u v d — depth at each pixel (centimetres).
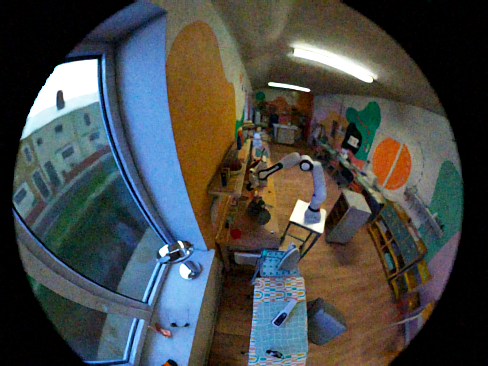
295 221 126.9
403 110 78.3
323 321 56.4
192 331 46.8
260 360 37.1
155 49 16.7
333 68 121.3
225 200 140.1
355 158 293.9
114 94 24.3
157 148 41.9
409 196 105.6
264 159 159.1
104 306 20.4
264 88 573.6
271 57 147.7
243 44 84.8
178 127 39.7
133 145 41.2
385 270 120.7
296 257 73.7
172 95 30.8
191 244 62.5
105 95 21.3
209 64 46.9
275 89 567.0
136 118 33.5
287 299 69.8
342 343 62.5
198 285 70.8
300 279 80.2
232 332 103.0
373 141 203.6
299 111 608.4
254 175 133.3
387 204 149.3
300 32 52.9
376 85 91.8
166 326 46.2
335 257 171.4
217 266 122.4
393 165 149.3
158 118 34.1
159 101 30.0
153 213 64.6
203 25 23.5
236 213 136.1
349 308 100.9
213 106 68.9
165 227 76.9
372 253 159.1
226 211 138.3
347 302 109.2
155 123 35.3
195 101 46.4
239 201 150.1
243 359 73.4
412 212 99.1
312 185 330.3
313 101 525.3
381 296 91.1
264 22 43.3
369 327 61.9
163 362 25.7
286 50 109.3
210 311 96.9
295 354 37.1
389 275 105.9
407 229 91.9
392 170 153.8
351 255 167.8
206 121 63.4
